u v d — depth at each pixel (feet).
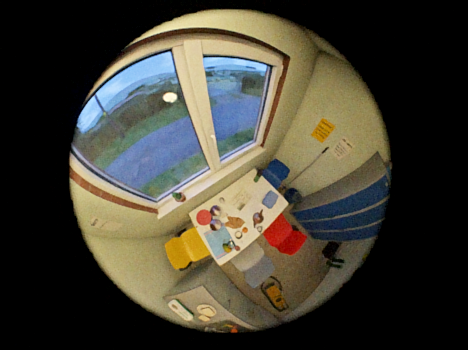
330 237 2.508
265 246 4.135
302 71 1.248
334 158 2.468
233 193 3.710
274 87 1.474
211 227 2.583
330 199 2.358
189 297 1.092
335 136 2.085
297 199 5.052
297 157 4.235
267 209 3.280
